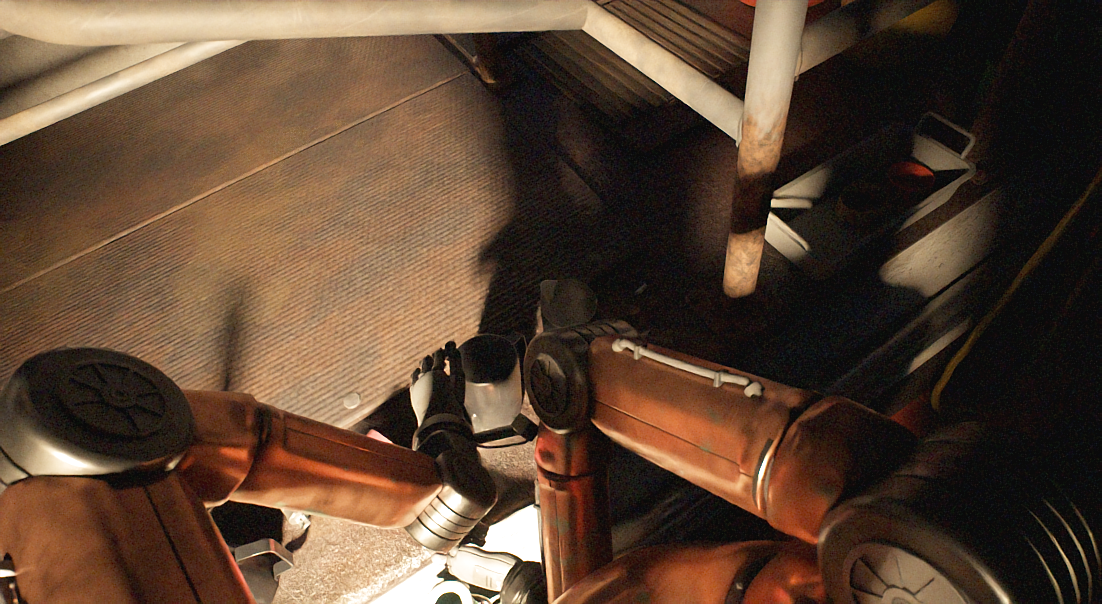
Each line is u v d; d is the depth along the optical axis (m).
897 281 1.111
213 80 1.549
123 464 0.322
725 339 0.935
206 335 1.053
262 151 1.343
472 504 0.546
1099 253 1.344
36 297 1.163
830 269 0.950
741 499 0.410
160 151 1.395
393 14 0.351
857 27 0.644
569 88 1.344
